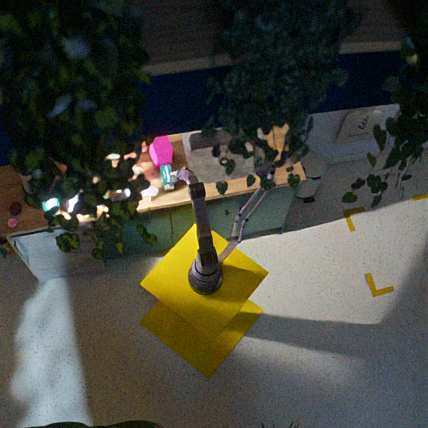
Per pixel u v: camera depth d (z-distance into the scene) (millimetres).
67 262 3485
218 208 3386
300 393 3459
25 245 3116
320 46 847
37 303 3649
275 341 3637
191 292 2913
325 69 942
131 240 3504
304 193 4126
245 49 859
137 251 3689
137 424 1964
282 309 3756
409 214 4208
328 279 3890
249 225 3746
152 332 3602
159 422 3305
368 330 3707
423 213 4222
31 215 2994
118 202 1142
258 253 3961
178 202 3100
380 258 3998
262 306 3759
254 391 3453
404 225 4154
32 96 757
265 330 3673
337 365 3569
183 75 1226
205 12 953
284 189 3369
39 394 3322
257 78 888
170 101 1302
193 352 3552
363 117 3714
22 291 3683
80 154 955
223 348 3579
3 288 3680
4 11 670
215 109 1377
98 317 3638
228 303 2895
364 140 4182
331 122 3826
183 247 3043
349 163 4413
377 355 3615
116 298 3718
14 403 3265
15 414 3225
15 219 2962
